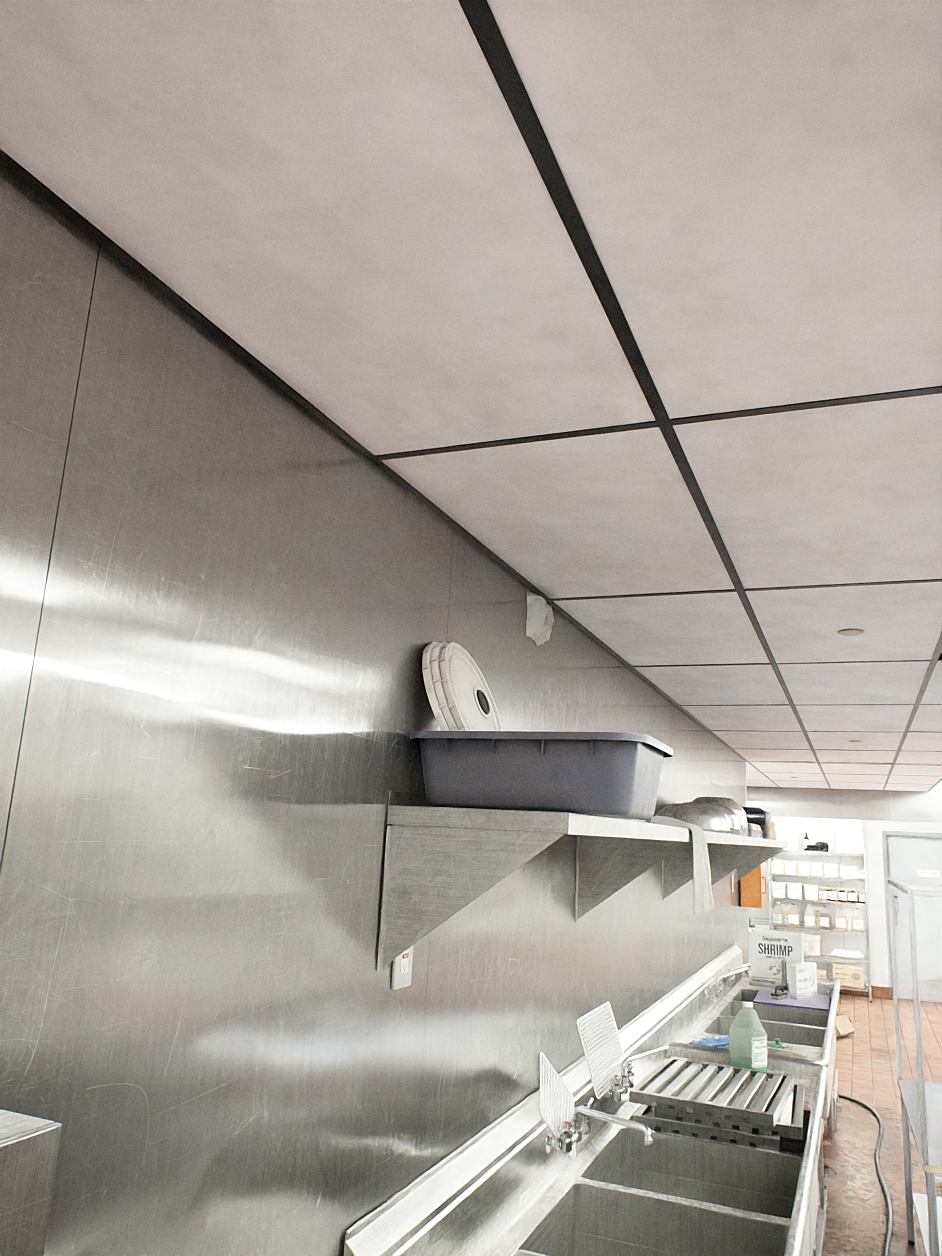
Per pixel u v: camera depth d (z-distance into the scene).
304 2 0.874
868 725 5.649
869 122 0.983
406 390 1.636
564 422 1.731
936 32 0.872
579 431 1.761
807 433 1.723
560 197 1.119
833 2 0.846
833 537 2.289
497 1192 2.306
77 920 1.173
